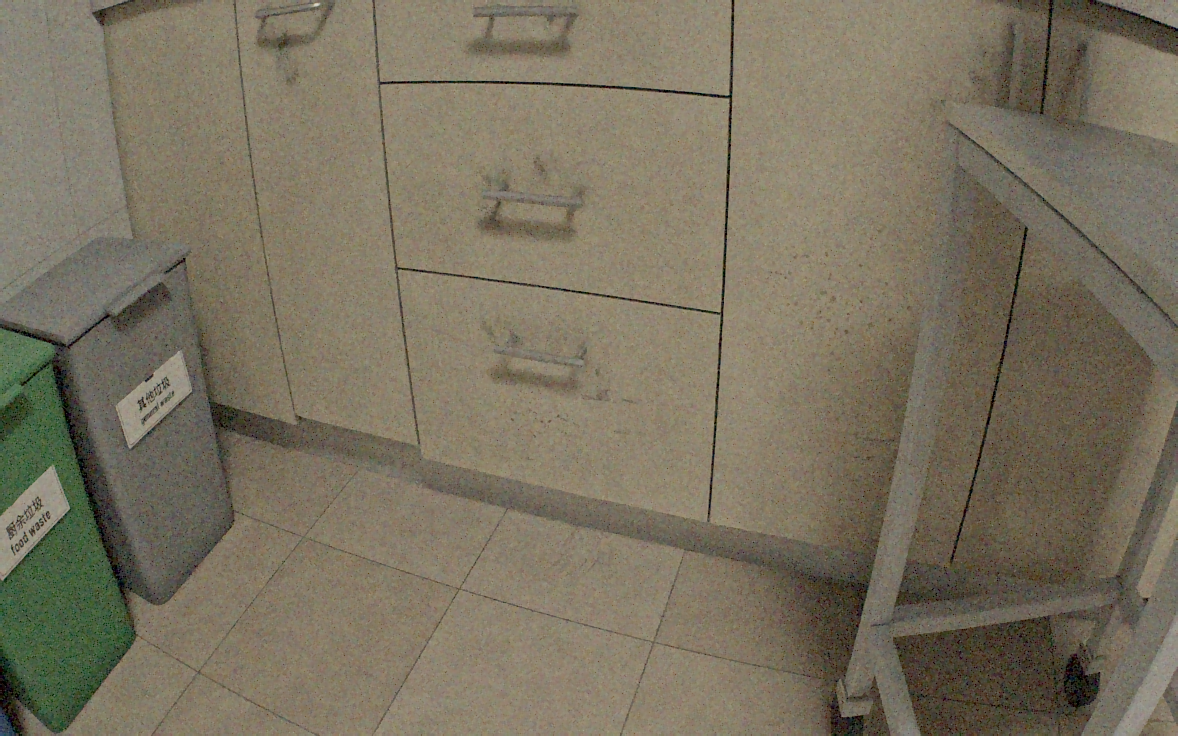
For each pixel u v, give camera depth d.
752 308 0.937
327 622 1.083
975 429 0.905
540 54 0.877
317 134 1.022
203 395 1.126
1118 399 0.816
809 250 0.881
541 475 1.160
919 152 0.786
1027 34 0.683
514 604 1.123
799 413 0.979
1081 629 1.014
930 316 0.641
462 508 1.293
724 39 0.803
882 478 0.979
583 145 0.913
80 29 1.013
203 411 1.131
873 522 1.013
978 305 0.837
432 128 0.964
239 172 1.097
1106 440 0.844
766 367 0.966
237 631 1.056
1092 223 0.377
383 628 1.079
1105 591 0.803
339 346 1.181
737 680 1.006
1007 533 0.950
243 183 1.103
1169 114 0.650
